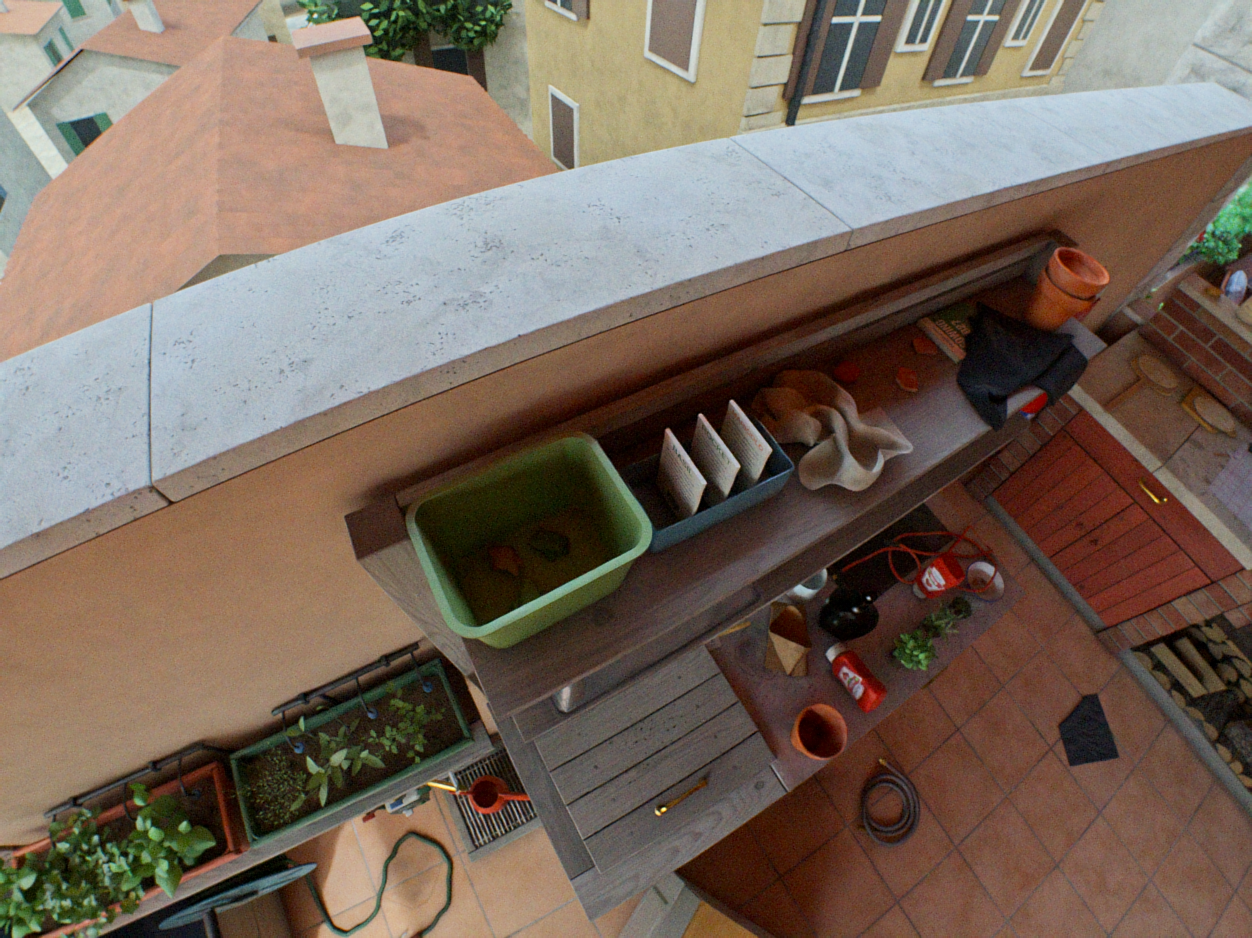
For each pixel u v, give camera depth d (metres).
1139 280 2.047
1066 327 0.945
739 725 1.172
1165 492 1.756
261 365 0.488
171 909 1.150
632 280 0.574
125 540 0.433
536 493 0.619
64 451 0.421
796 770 1.136
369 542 0.531
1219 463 1.726
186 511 0.451
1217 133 1.158
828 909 1.640
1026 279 1.025
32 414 0.443
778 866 1.721
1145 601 1.951
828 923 1.615
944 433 0.774
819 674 1.261
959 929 1.590
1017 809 1.814
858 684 1.171
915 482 1.034
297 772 0.860
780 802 1.845
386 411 0.500
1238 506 1.614
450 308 0.539
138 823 0.691
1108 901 1.611
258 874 1.019
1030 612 2.284
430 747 0.905
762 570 0.641
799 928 1.607
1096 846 1.723
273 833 0.780
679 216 0.650
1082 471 2.048
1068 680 2.103
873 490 0.711
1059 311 0.871
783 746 1.165
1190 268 3.239
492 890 1.647
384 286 0.556
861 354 0.858
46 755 0.603
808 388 0.783
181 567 0.498
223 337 0.508
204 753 0.852
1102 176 0.951
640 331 0.606
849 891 1.672
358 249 0.593
